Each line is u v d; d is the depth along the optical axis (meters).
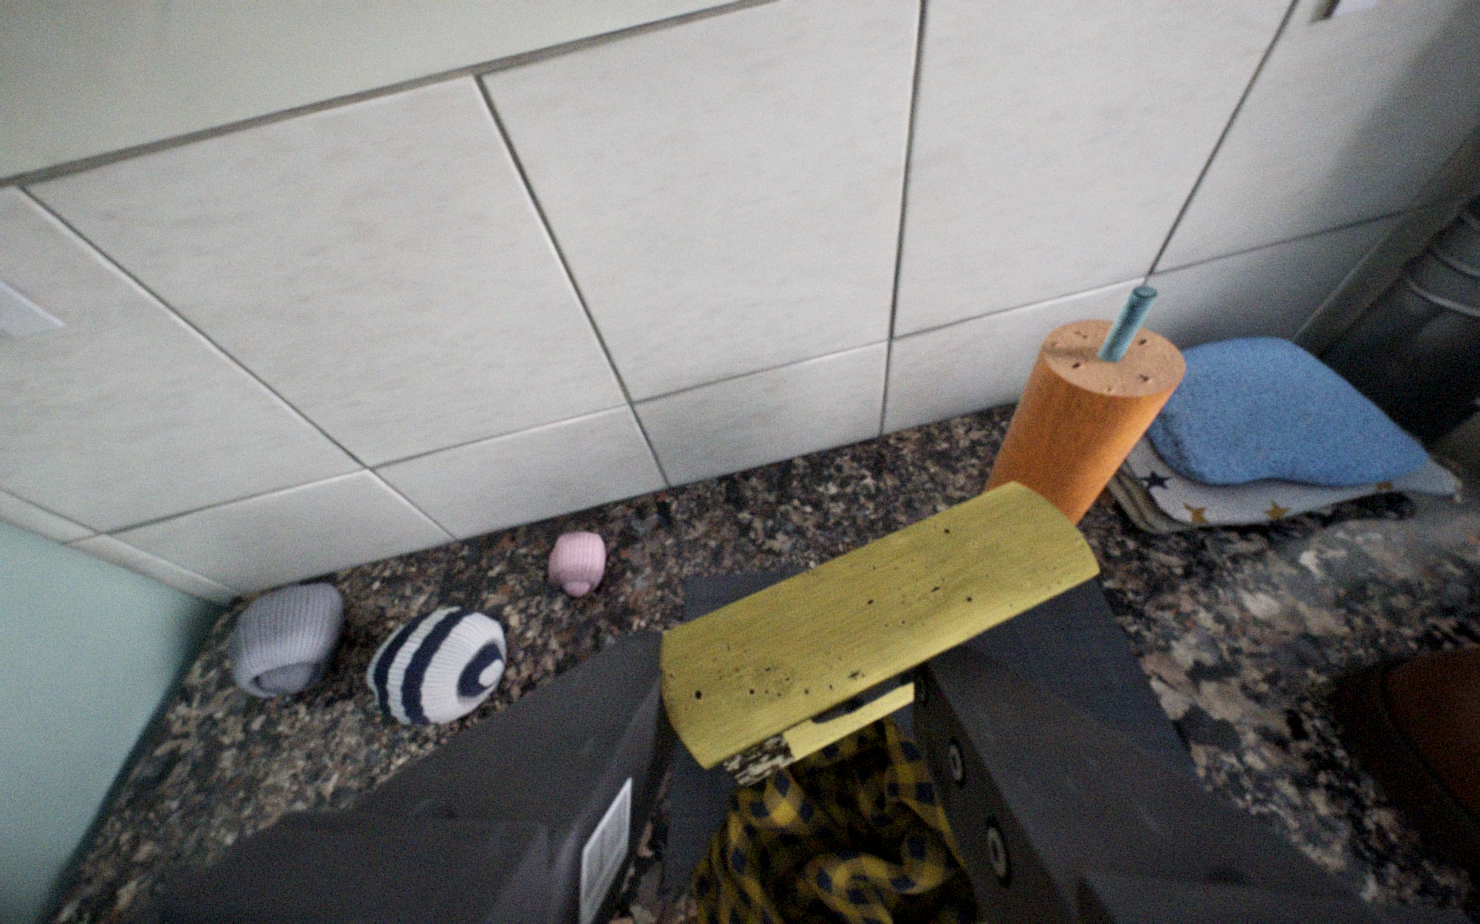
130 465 0.314
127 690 0.364
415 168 0.225
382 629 0.384
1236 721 0.264
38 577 0.334
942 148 0.263
